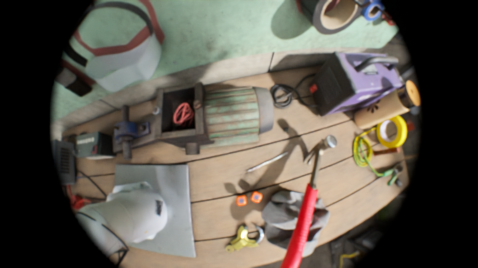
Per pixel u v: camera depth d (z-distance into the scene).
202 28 0.245
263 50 0.343
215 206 0.375
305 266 0.900
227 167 0.409
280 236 0.336
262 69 0.484
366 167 0.387
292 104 0.461
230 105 0.312
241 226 0.348
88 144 0.338
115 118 0.464
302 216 0.268
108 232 0.161
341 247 0.927
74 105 0.305
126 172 0.396
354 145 0.407
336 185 0.378
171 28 0.225
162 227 0.343
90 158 0.381
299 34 0.304
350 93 0.282
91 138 0.343
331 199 0.366
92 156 0.351
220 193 0.387
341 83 0.305
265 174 0.400
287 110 0.455
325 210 0.325
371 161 0.392
